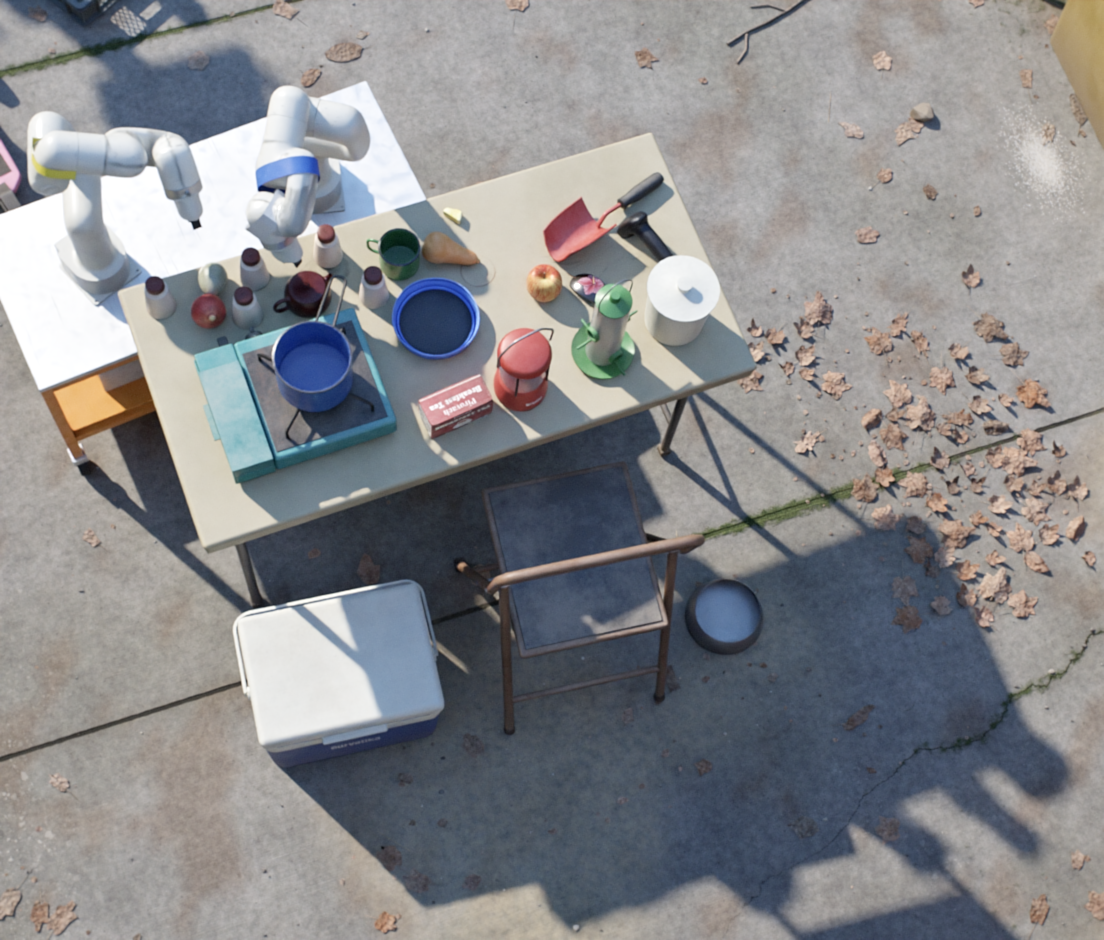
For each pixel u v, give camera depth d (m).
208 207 4.147
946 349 4.756
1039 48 5.100
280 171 3.607
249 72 4.870
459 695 4.339
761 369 4.694
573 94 4.928
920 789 4.351
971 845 4.315
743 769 4.333
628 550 3.643
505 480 4.534
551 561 3.993
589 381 3.860
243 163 4.192
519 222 3.975
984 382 4.732
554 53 4.967
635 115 4.921
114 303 4.048
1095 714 4.450
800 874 4.259
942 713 4.420
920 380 4.720
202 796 4.209
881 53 5.047
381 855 4.194
